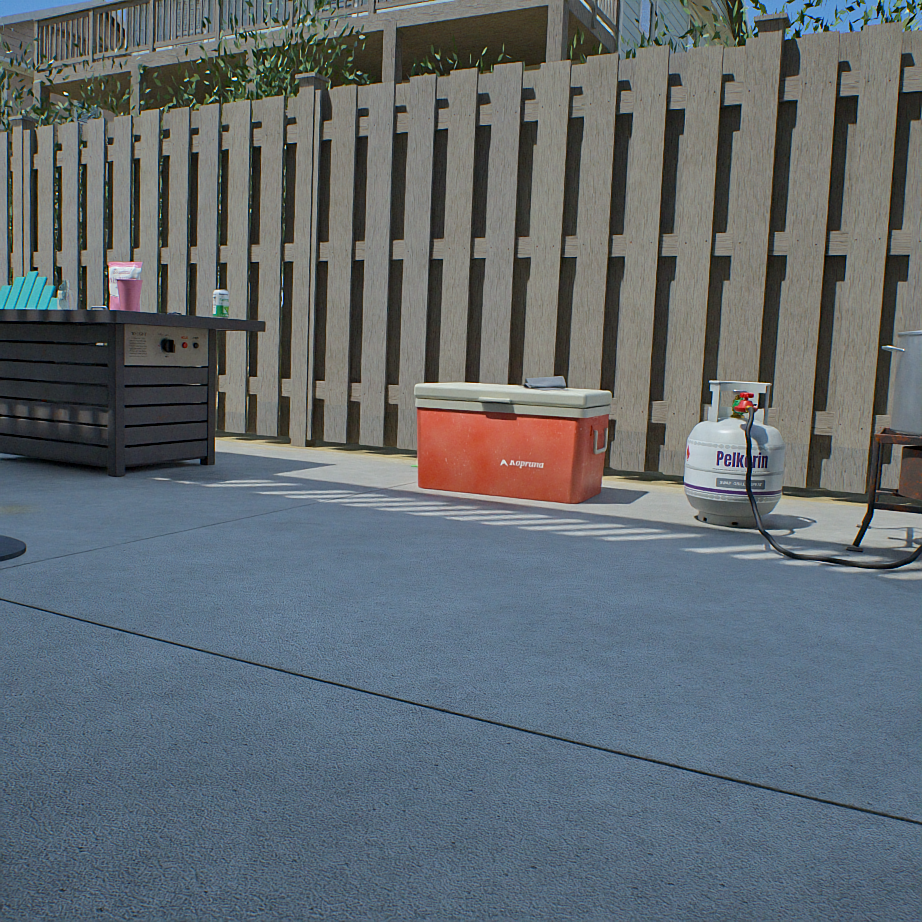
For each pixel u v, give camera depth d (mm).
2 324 3608
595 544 2499
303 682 1373
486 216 4164
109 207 5280
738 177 3578
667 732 1239
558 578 2094
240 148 4719
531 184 4048
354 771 1087
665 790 1068
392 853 910
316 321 4659
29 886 821
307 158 4520
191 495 3035
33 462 3682
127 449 3413
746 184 3566
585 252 3900
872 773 1130
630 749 1180
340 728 1210
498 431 3252
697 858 921
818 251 3465
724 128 3641
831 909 837
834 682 1461
